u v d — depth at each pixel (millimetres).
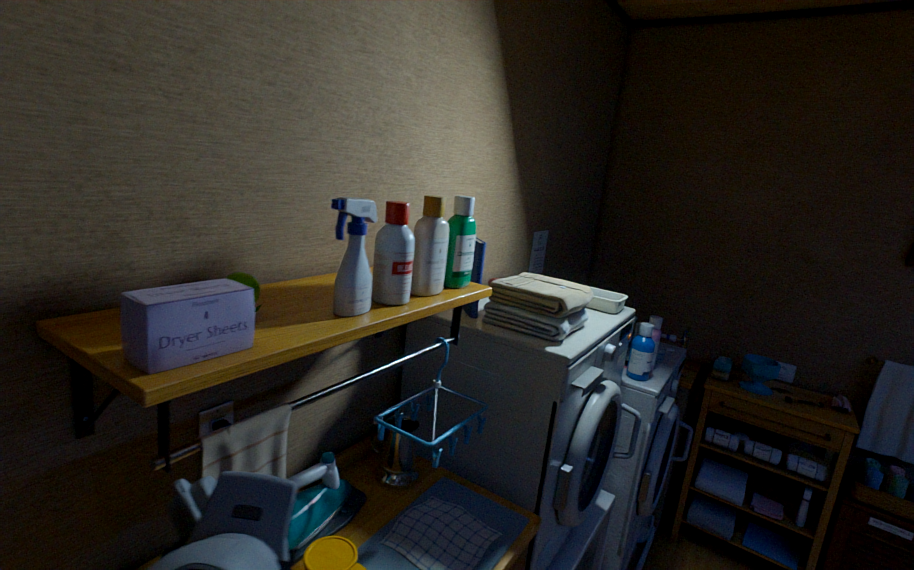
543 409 1203
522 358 1218
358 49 1078
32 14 632
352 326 812
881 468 2188
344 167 1116
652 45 2479
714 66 2343
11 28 619
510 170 1773
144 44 737
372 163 1187
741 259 2378
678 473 2663
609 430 1601
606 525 1805
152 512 902
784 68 2199
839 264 2176
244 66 871
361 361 1306
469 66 1434
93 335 666
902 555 1928
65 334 660
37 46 641
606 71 2374
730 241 2395
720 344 2474
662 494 2393
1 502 713
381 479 1251
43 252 688
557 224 2254
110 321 720
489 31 1481
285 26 921
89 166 711
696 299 2510
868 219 2105
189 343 605
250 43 872
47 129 665
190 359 611
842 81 2099
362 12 1066
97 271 747
